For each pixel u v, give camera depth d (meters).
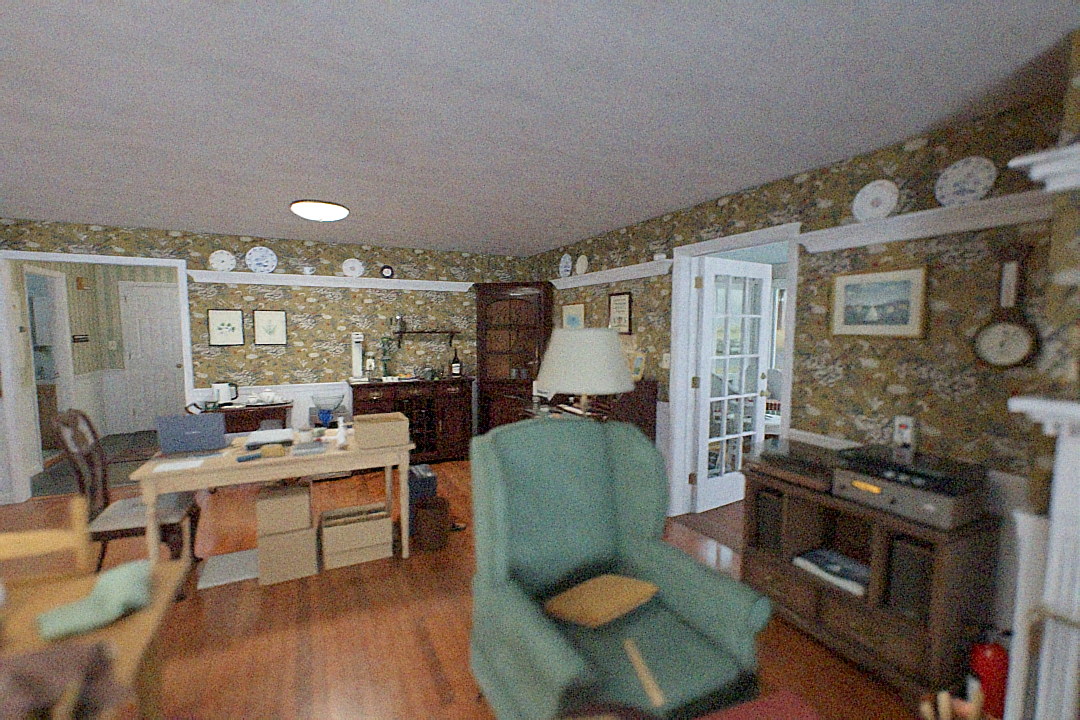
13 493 3.929
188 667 2.052
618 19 1.330
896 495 1.862
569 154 2.372
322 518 3.008
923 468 1.792
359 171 2.640
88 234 4.022
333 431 3.320
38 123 2.023
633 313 4.033
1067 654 1.390
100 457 2.664
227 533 3.380
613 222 3.913
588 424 2.002
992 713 1.670
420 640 2.232
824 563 2.224
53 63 1.560
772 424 5.017
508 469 1.797
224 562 2.946
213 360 4.489
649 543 1.865
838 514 2.451
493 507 1.524
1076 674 1.380
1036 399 1.346
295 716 1.796
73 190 3.023
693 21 1.338
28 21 1.345
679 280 3.529
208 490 4.263
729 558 3.031
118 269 6.368
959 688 1.808
